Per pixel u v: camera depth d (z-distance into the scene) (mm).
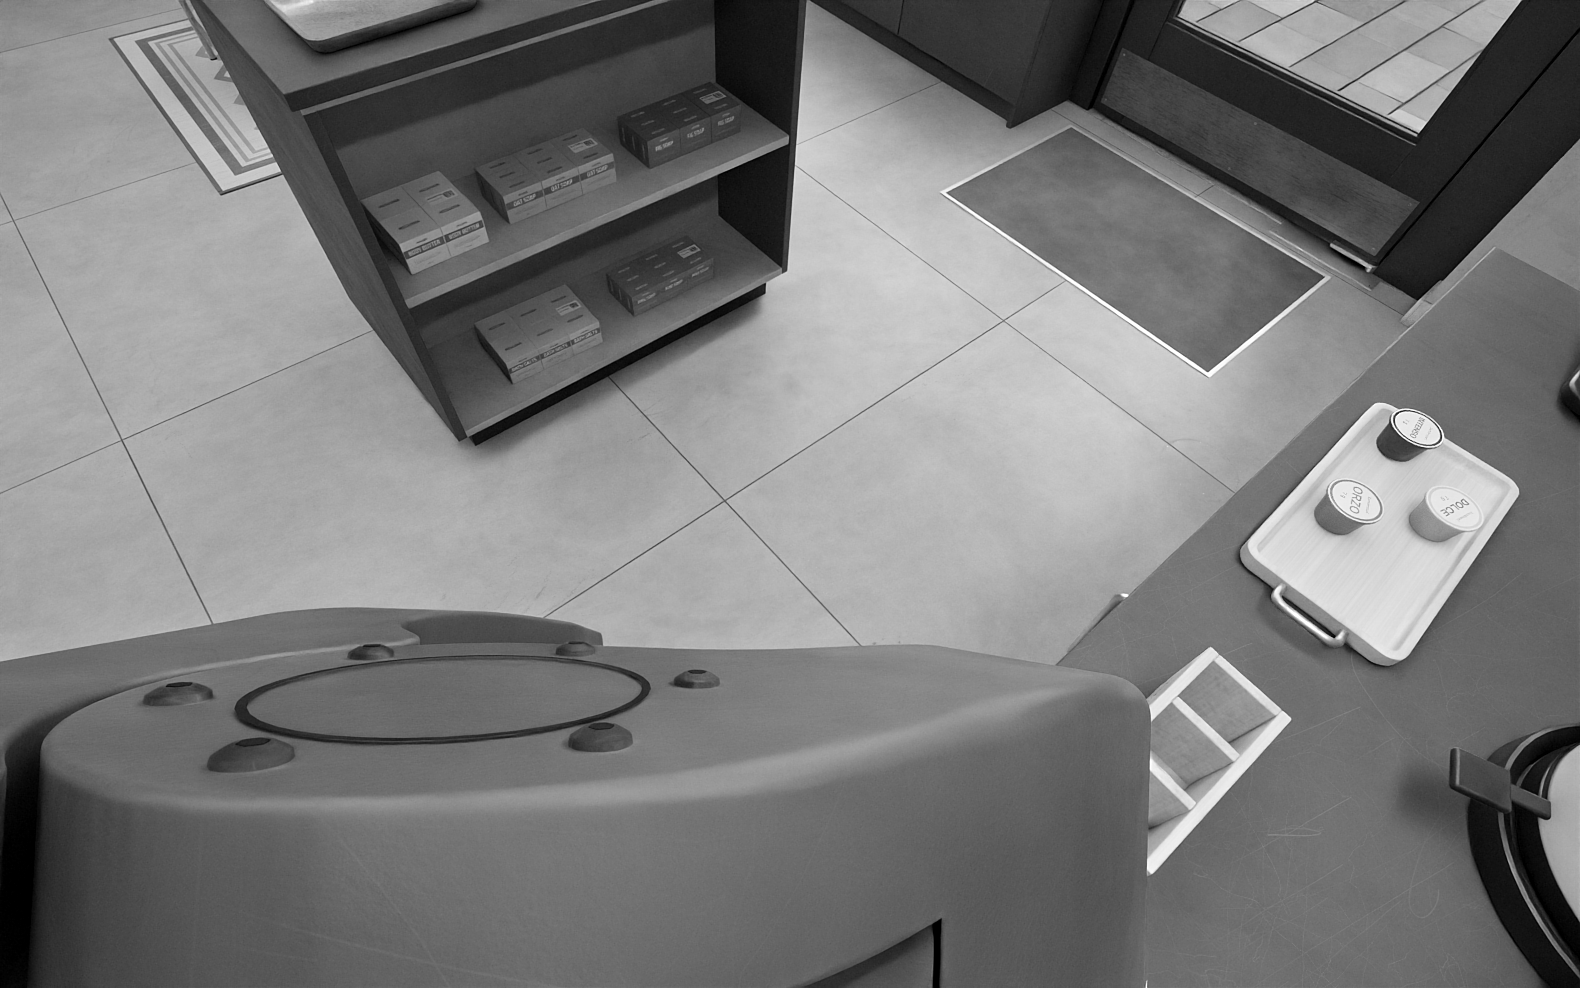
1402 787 458
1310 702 484
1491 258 749
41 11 2533
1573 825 400
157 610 1418
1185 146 2385
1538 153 1776
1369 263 2150
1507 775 423
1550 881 404
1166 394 1865
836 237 2122
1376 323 2052
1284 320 2038
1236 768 395
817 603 1503
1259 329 2006
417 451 1648
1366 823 445
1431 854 437
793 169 1679
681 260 1795
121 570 1458
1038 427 1784
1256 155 2244
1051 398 1836
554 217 1418
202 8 1187
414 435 1671
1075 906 62
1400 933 414
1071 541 1615
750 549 1561
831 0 2798
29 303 1819
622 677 60
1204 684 444
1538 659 510
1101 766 66
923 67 2640
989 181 2301
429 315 1623
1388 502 568
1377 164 2034
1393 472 584
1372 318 2062
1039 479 1701
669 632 1452
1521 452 611
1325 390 1903
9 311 1802
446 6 1067
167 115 2249
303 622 81
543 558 1523
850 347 1892
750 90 1628
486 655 66
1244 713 430
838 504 1634
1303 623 495
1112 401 1842
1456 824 447
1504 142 1811
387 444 1653
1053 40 2300
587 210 1434
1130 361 1920
